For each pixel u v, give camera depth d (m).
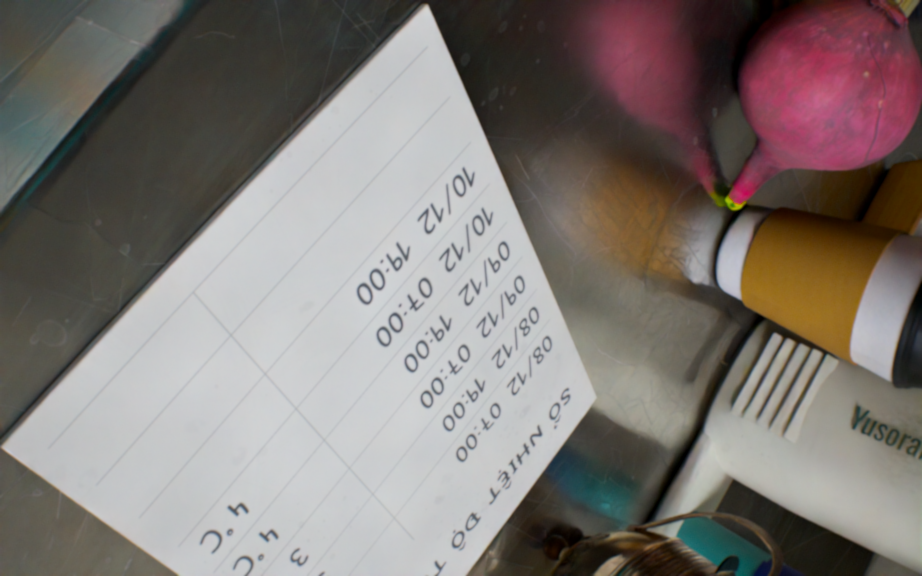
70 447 0.211
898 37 0.345
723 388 0.486
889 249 0.385
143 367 0.219
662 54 0.344
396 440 0.300
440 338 0.299
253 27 0.212
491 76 0.278
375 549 0.312
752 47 0.367
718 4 0.362
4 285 0.189
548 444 0.375
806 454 0.452
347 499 0.292
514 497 0.369
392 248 0.269
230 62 0.211
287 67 0.223
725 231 0.436
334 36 0.230
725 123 0.399
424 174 0.268
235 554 0.263
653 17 0.331
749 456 0.473
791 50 0.349
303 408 0.264
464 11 0.261
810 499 0.456
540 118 0.303
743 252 0.424
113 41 0.203
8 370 0.196
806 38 0.347
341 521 0.294
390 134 0.253
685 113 0.371
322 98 0.234
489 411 0.335
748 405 0.476
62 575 0.224
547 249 0.331
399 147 0.257
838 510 0.446
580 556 0.388
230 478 0.252
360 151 0.247
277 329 0.246
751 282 0.421
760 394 0.473
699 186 0.401
